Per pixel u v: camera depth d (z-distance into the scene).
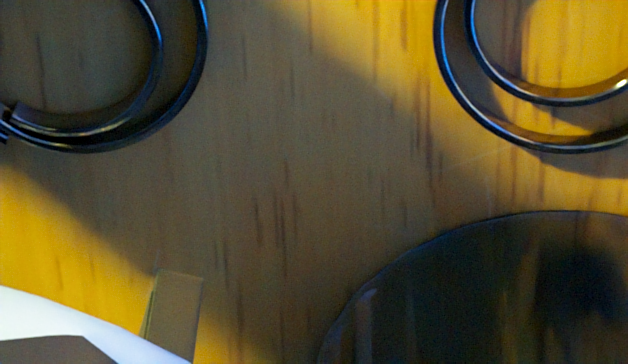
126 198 0.209
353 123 0.201
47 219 0.211
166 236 0.212
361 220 0.209
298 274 0.215
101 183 0.207
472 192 0.206
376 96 0.199
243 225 0.210
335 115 0.200
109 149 0.201
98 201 0.209
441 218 0.209
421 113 0.200
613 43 0.193
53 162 0.206
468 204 0.208
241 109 0.200
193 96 0.199
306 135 0.202
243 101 0.200
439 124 0.201
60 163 0.206
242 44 0.195
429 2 0.191
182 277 0.142
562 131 0.201
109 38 0.195
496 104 0.199
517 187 0.206
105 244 0.213
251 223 0.210
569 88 0.196
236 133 0.202
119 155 0.205
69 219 0.211
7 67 0.198
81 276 0.216
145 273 0.215
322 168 0.205
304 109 0.200
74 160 0.205
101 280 0.216
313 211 0.209
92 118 0.200
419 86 0.198
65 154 0.205
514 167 0.204
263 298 0.217
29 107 0.200
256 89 0.199
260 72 0.197
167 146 0.204
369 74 0.197
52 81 0.199
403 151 0.203
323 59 0.196
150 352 0.112
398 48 0.195
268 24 0.193
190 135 0.203
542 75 0.196
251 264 0.214
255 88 0.199
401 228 0.210
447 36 0.194
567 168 0.204
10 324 0.106
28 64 0.198
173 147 0.204
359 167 0.205
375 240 0.211
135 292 0.217
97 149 0.201
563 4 0.191
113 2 0.192
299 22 0.193
